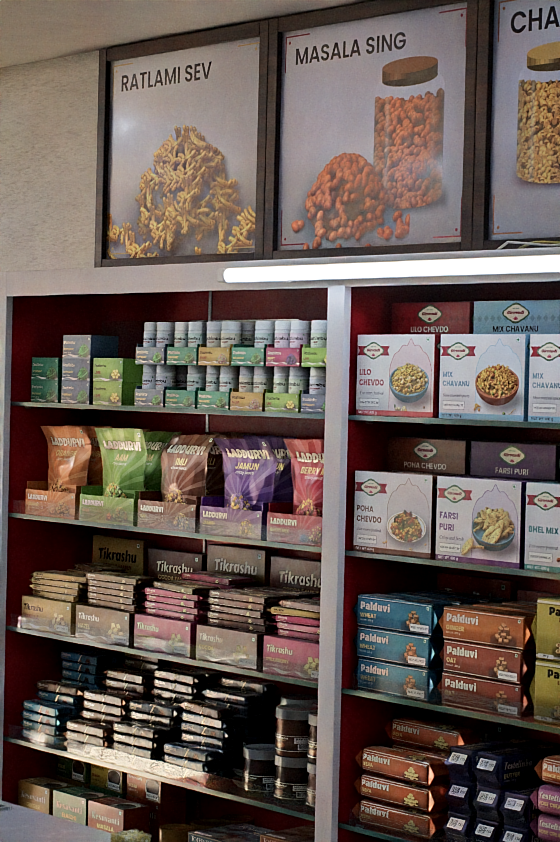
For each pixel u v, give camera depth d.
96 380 4.443
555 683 3.438
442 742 3.736
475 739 3.721
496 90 3.877
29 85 5.060
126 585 4.359
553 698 3.441
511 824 3.536
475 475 3.675
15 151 5.104
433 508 3.643
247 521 4.029
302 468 3.973
